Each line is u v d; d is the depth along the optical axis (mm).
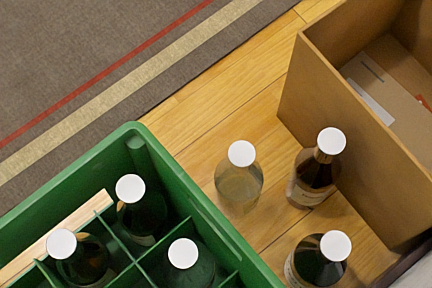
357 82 910
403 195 710
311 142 869
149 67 960
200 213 674
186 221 758
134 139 658
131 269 749
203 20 987
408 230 760
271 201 890
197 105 943
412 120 888
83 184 671
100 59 966
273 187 897
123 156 691
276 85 952
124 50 971
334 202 889
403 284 703
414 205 701
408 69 919
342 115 721
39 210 641
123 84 951
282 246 868
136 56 967
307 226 877
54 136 923
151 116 938
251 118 934
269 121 932
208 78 958
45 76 958
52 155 914
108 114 935
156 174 770
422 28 864
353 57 927
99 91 948
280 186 898
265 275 590
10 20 992
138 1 1001
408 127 885
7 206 888
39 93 948
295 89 799
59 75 958
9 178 902
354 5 734
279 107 897
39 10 997
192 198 641
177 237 797
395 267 798
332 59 867
